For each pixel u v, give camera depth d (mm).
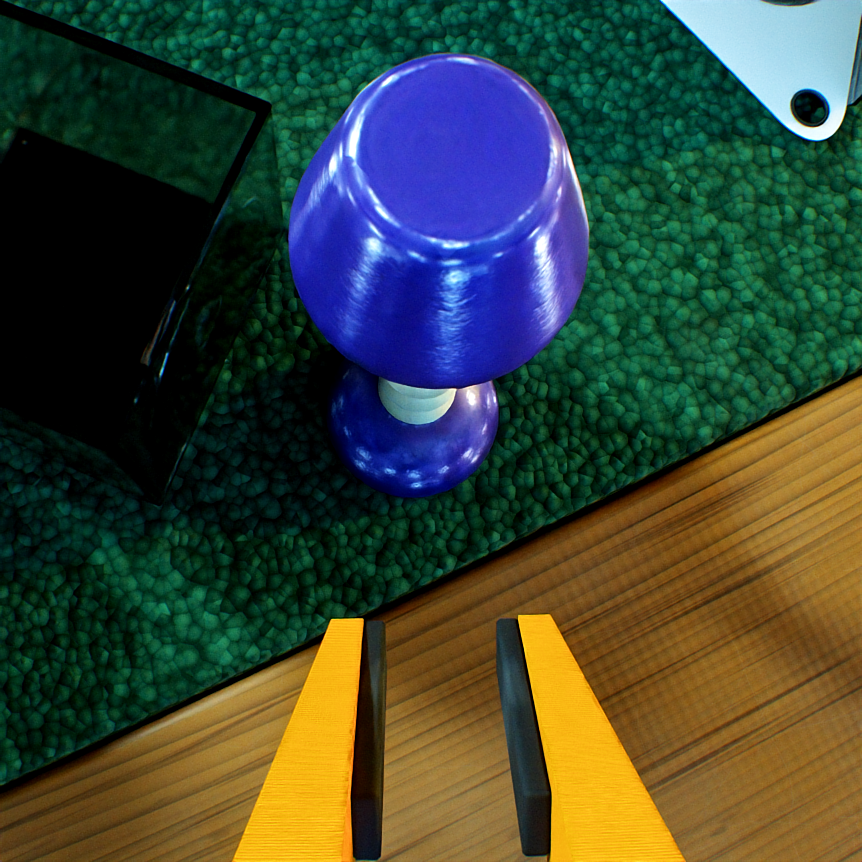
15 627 322
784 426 344
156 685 322
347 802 91
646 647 332
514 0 359
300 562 330
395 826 320
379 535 332
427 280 177
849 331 349
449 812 322
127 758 319
